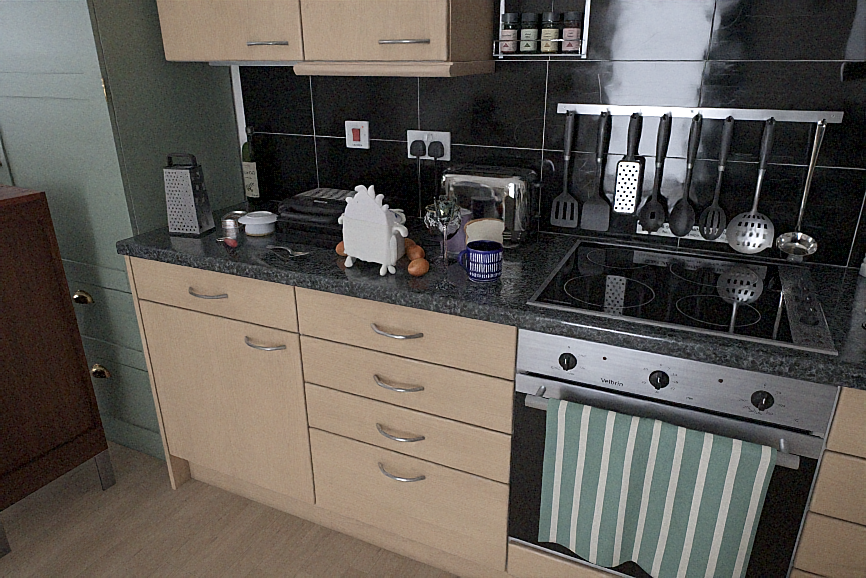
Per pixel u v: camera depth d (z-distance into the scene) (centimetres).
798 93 143.1
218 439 188.8
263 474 185.1
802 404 110.5
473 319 134.4
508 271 149.6
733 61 146.5
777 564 123.2
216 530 191.2
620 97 159.9
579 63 161.4
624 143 163.4
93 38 164.3
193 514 197.9
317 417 166.3
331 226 169.4
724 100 150.0
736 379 114.1
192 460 198.6
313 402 165.0
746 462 111.2
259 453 182.4
